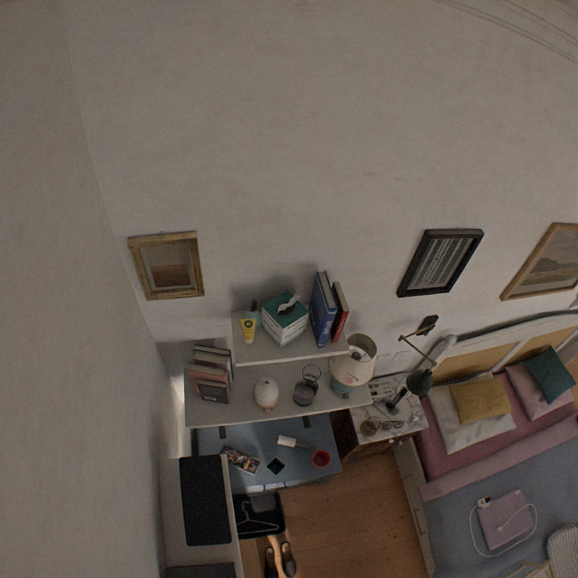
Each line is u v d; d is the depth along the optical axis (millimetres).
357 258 1150
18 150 382
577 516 1472
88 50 507
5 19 266
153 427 1100
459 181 953
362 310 1406
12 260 383
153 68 578
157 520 887
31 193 434
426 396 2200
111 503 591
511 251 1286
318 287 1106
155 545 794
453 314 1602
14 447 324
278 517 2011
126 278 994
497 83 698
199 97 653
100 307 746
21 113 374
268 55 607
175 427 1507
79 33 473
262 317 1163
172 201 847
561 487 1631
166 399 1405
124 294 960
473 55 637
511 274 1429
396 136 808
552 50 608
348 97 709
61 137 527
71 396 530
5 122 336
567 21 508
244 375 1524
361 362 1241
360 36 595
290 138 773
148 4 471
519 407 2131
